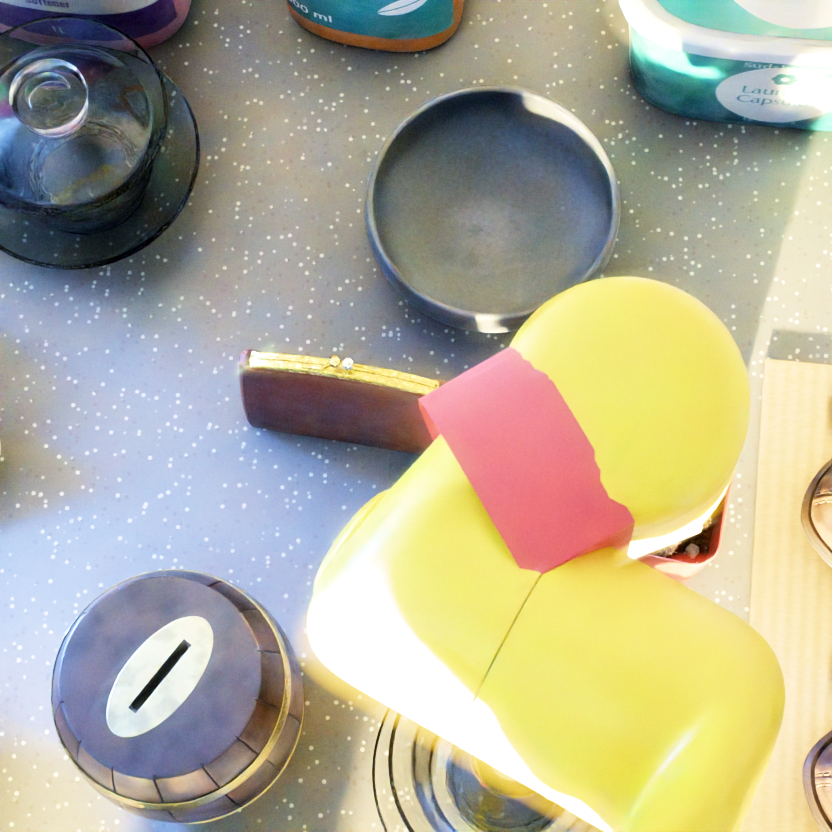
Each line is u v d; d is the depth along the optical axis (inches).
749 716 19.88
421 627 20.58
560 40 36.45
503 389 20.84
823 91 33.84
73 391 34.58
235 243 35.38
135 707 28.54
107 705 28.22
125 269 35.29
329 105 36.19
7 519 33.87
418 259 34.60
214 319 34.92
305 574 33.37
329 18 35.52
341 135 35.99
